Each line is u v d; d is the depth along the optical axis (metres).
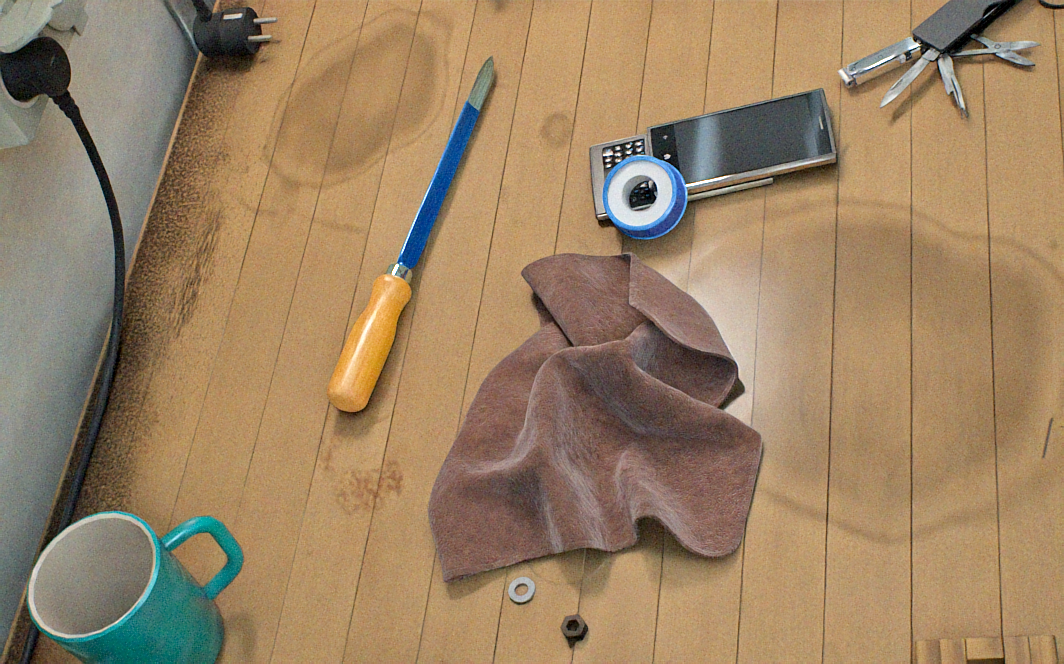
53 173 1.137
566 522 0.941
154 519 1.058
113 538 0.965
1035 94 1.060
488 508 0.975
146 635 0.920
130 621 0.904
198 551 1.034
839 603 0.896
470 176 1.155
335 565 1.000
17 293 1.089
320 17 1.299
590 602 0.938
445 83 1.217
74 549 0.958
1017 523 0.895
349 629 0.972
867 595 0.895
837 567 0.909
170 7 1.300
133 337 1.155
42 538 1.074
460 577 0.966
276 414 1.080
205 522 0.945
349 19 1.288
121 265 1.121
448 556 0.966
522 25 1.230
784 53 1.140
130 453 1.095
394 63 1.244
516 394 1.019
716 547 0.929
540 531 0.965
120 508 1.071
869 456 0.943
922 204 1.035
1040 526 0.890
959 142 1.055
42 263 1.119
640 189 1.095
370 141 1.203
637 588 0.935
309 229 1.169
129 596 1.006
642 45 1.183
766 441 0.967
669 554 0.942
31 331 1.102
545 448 0.957
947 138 1.059
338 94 1.242
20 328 1.091
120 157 1.221
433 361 1.070
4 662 1.025
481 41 1.232
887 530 0.913
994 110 1.062
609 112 1.154
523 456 0.966
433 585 0.973
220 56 1.305
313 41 1.285
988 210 1.018
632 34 1.192
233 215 1.198
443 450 1.027
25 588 1.055
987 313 0.976
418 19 1.266
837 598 0.898
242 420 1.085
